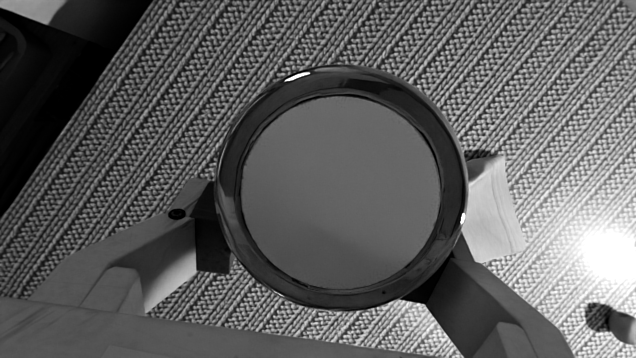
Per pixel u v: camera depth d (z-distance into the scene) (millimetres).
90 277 60
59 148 538
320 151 66
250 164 67
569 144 560
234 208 69
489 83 543
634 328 558
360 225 68
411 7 525
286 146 66
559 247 583
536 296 594
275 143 66
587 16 534
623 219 580
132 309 62
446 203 67
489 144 556
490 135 554
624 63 545
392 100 64
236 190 68
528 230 578
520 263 585
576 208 575
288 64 531
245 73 531
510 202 566
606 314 602
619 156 565
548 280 591
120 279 61
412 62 536
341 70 64
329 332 592
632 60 545
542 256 585
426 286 88
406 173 66
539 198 571
